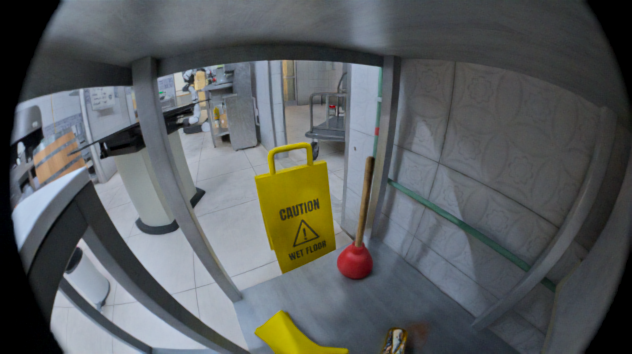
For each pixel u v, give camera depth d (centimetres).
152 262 72.4
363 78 63.9
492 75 27.6
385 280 56.9
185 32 14.7
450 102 39.7
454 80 36.6
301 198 67.9
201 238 34.7
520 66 17.3
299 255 72.7
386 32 22.9
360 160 79.1
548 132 19.4
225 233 101.6
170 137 101.9
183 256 81.6
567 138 15.2
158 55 19.0
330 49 38.8
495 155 32.7
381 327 41.9
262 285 55.2
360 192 84.9
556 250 15.6
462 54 25.6
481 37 14.1
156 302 14.8
